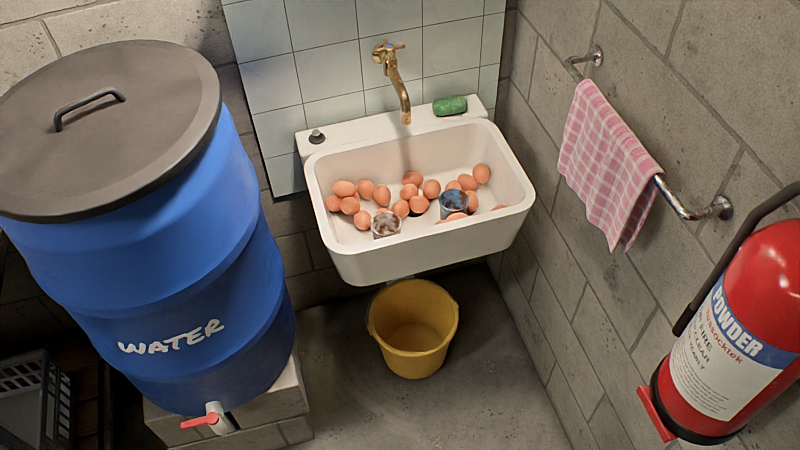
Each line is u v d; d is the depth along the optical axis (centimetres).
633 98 104.3
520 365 195.5
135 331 111.3
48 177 91.0
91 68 109.4
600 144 103.8
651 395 88.1
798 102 68.9
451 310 185.8
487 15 140.1
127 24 117.6
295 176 162.4
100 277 97.7
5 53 113.8
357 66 141.2
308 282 201.4
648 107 100.5
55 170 91.9
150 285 102.3
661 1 89.5
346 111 150.5
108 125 98.3
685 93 89.9
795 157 71.5
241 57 130.5
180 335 115.6
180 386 130.8
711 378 72.4
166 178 91.3
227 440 166.2
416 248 131.3
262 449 177.6
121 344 115.8
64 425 159.6
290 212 173.6
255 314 129.3
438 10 135.5
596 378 148.5
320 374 196.4
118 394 193.4
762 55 72.6
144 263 98.3
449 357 198.6
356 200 145.5
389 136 147.8
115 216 91.7
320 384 194.2
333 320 209.3
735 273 64.3
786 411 82.8
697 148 90.4
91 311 104.6
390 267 135.2
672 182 99.1
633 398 130.8
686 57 87.4
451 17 137.9
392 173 154.0
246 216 114.4
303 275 197.7
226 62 131.3
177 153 92.7
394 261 133.4
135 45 112.7
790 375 65.6
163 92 103.1
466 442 180.0
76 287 100.3
